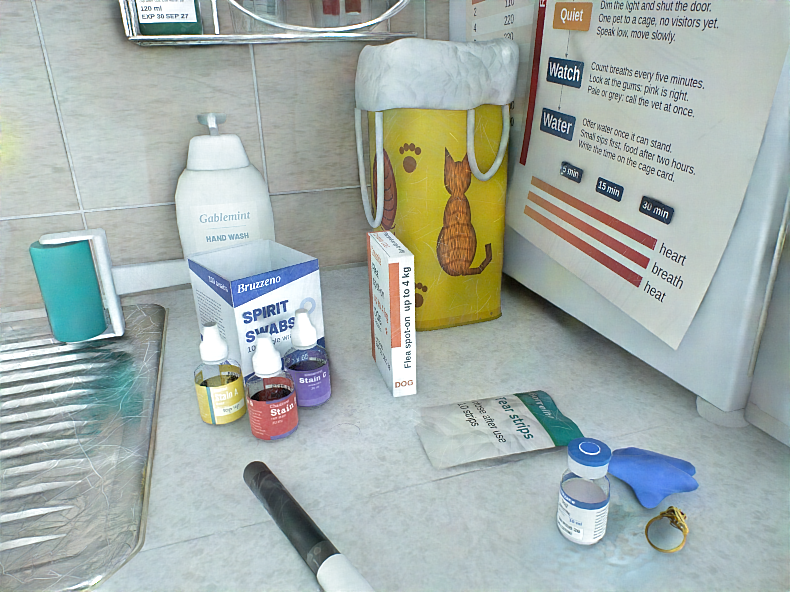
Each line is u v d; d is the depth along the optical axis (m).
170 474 0.364
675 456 0.365
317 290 0.483
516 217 0.551
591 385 0.448
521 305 0.601
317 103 0.661
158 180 0.638
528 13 0.503
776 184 0.309
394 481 0.351
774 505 0.322
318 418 0.418
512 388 0.448
